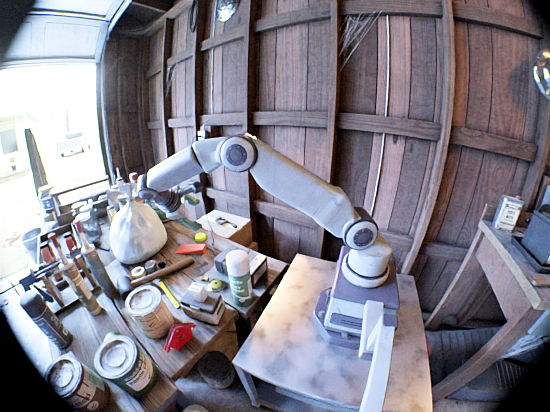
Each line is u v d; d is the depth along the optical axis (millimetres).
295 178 345
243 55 1232
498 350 308
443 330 902
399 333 434
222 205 1779
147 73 1862
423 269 1023
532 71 425
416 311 498
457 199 836
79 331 305
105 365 200
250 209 1492
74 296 395
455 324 887
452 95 662
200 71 1441
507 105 568
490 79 582
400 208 1021
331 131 1016
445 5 519
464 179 793
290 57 1082
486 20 458
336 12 790
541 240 339
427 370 301
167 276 627
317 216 370
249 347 421
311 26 954
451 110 685
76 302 386
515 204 528
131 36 1586
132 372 217
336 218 369
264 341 443
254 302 567
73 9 679
